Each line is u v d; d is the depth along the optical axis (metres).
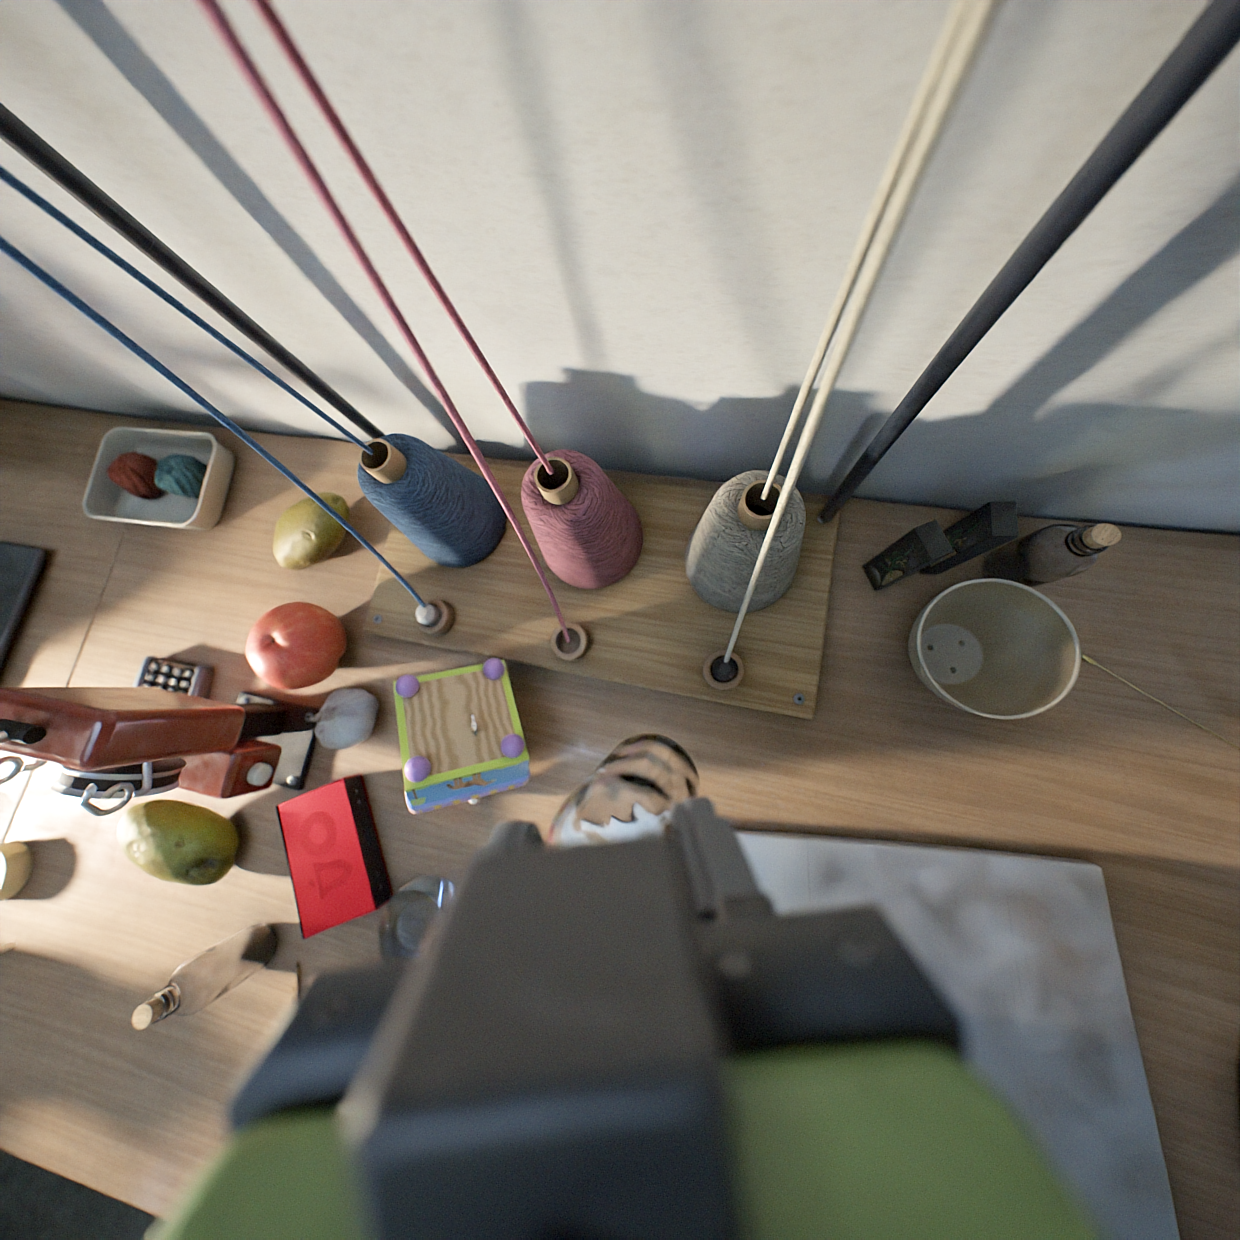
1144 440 0.324
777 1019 0.066
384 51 0.192
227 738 0.412
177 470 0.551
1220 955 0.370
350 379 0.439
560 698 0.480
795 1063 0.061
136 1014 0.390
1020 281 0.189
